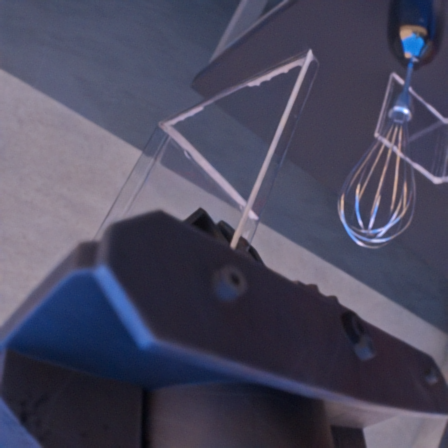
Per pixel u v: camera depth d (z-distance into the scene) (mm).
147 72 918
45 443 53
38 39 790
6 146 753
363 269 1258
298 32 487
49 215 789
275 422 71
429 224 840
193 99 976
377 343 82
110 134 864
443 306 1497
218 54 682
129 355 62
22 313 54
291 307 65
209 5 1019
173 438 67
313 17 455
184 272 50
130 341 59
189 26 984
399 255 1359
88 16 850
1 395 53
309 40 493
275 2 1141
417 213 815
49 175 794
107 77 867
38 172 783
